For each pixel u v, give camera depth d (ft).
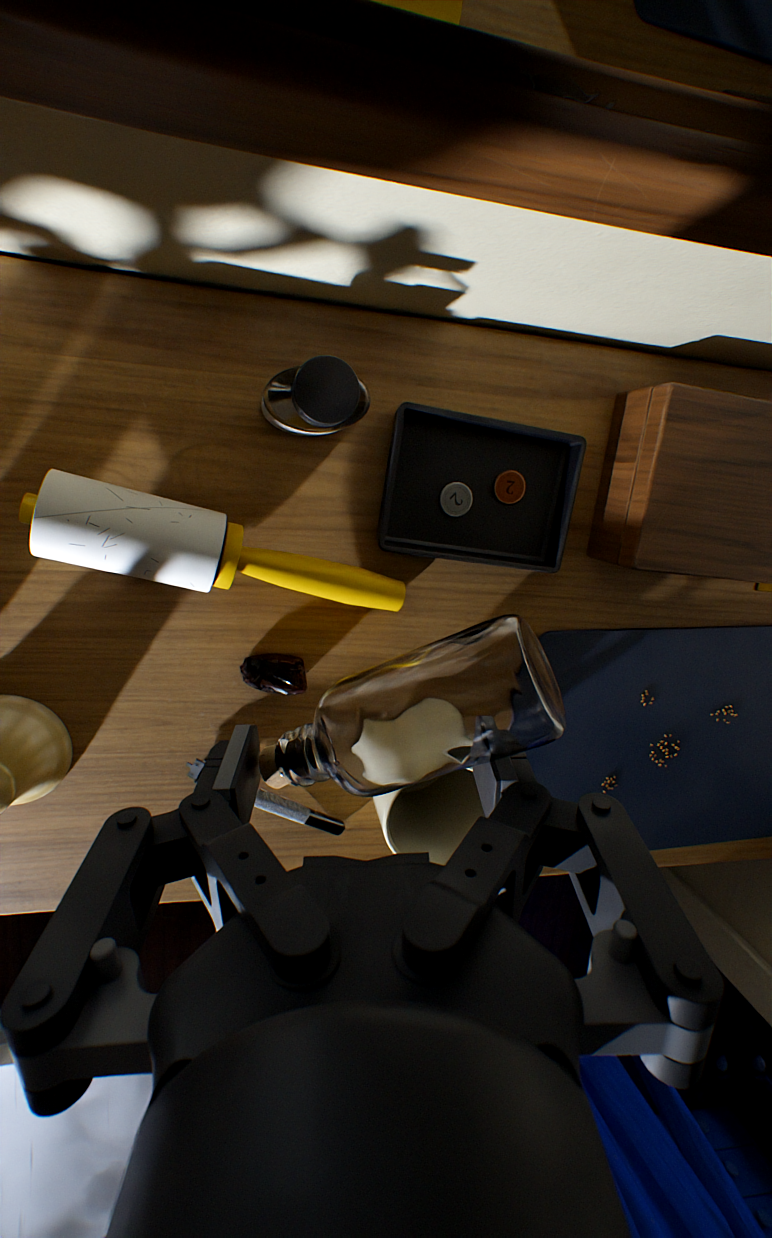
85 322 1.174
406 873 0.458
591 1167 0.257
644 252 0.865
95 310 1.172
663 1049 0.379
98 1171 1.741
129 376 1.213
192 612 1.358
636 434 1.350
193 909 4.857
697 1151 4.964
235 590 1.366
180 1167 0.240
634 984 0.394
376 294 1.192
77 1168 1.723
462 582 1.478
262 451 1.304
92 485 1.114
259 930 0.385
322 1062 0.252
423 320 1.309
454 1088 0.247
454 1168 0.222
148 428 1.245
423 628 1.486
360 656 1.469
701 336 1.283
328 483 1.351
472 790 1.412
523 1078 0.266
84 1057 0.367
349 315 1.273
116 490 1.134
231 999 0.366
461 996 0.366
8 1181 1.683
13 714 1.289
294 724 1.477
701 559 1.370
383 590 1.356
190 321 1.212
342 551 1.396
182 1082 0.276
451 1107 0.240
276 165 0.706
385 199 0.769
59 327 1.167
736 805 1.832
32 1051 0.356
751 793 1.833
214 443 1.280
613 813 0.512
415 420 1.344
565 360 1.395
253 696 1.437
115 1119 1.711
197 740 1.434
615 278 0.981
